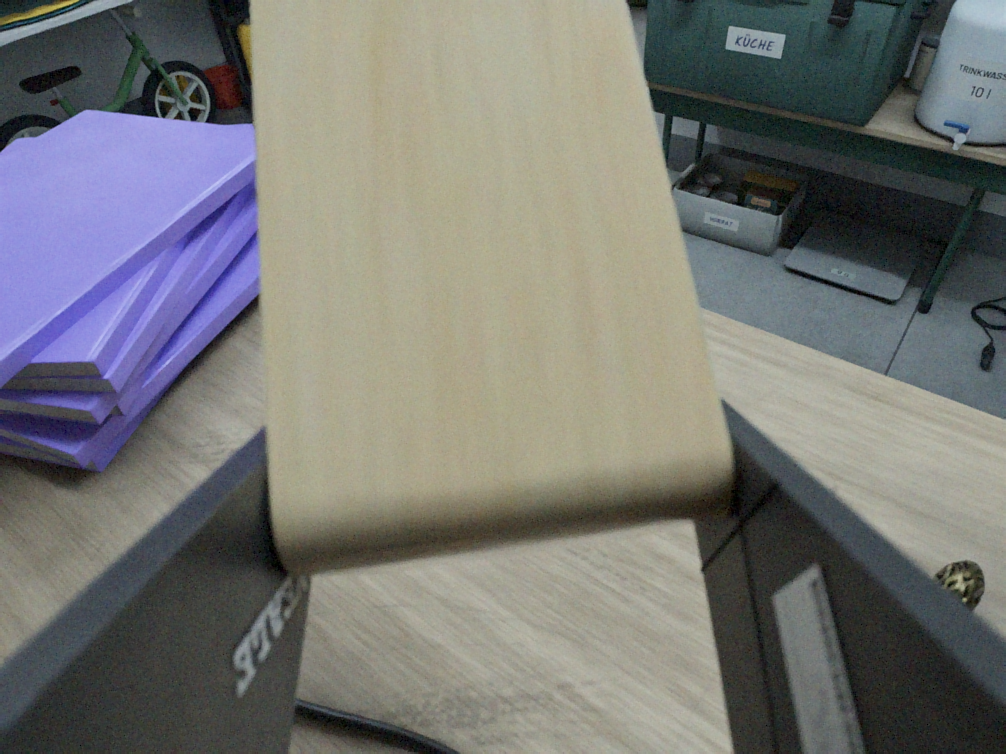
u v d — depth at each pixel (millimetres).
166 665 55
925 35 1621
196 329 351
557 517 80
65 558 278
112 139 419
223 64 2980
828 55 1426
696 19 1548
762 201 1813
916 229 1908
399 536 79
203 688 61
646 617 244
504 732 220
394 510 79
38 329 285
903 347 1601
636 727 218
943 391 1494
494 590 256
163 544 58
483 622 247
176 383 349
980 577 211
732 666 84
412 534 79
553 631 243
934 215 1856
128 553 57
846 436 297
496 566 263
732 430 85
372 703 229
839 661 56
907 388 314
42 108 2479
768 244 1862
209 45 2895
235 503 70
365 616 252
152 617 53
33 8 1978
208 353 365
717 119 1692
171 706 55
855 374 323
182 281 340
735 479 82
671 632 240
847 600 55
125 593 50
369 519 78
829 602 58
